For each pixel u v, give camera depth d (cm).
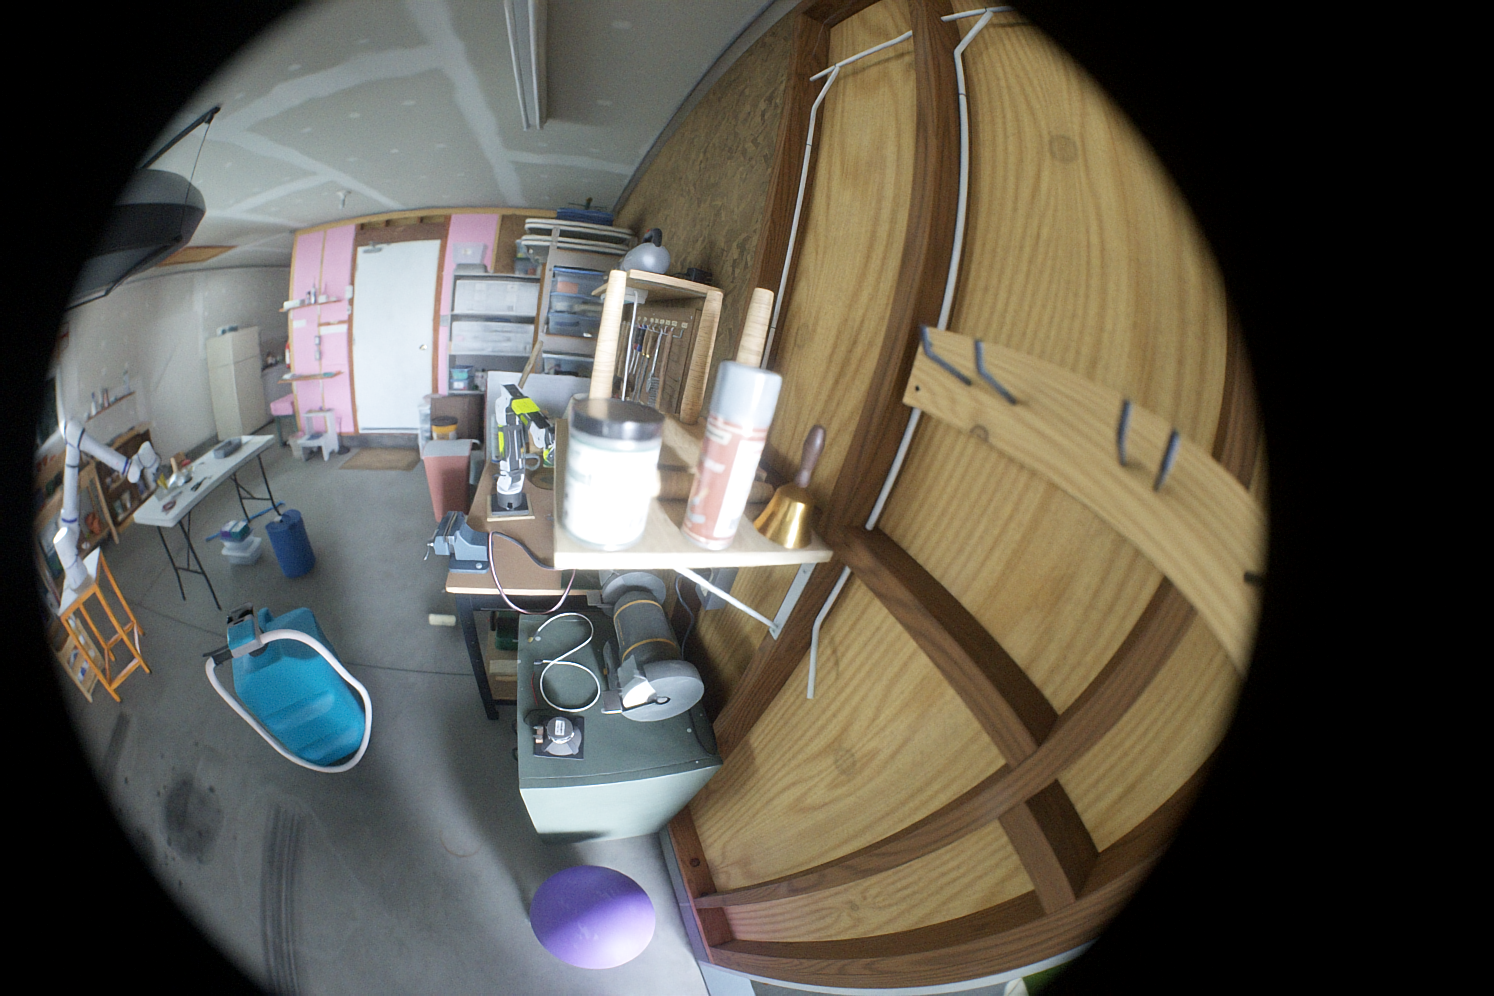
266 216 121.4
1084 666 16.0
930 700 34.6
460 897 66.2
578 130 119.2
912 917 20.7
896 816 33.3
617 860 94.1
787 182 52.4
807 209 56.1
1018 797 14.3
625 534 37.7
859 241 45.5
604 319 60.0
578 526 37.0
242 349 256.9
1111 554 15.1
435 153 126.3
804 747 56.8
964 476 33.7
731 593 90.1
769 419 35.2
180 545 130.7
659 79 72.8
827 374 57.9
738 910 61.4
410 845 76.8
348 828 70.5
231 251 151.5
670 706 67.8
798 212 55.4
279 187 89.5
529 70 61.4
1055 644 20.1
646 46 52.7
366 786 89.4
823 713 53.9
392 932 42.3
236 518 184.8
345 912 39.4
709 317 63.4
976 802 18.4
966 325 30.8
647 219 157.1
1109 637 13.9
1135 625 10.9
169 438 173.9
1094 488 13.3
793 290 65.1
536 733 67.7
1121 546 14.0
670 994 45.2
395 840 75.9
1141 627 9.1
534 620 96.6
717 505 38.7
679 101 87.5
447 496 246.7
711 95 74.6
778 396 72.8
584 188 211.1
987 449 30.4
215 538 157.1
